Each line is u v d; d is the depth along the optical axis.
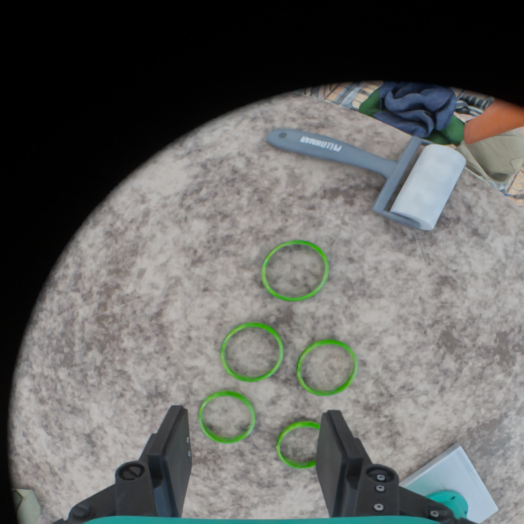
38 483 0.290
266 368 0.349
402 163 0.241
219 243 0.258
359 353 0.374
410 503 0.104
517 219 0.329
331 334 0.352
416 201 0.255
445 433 0.476
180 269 0.257
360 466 0.110
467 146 0.523
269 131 0.198
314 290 0.310
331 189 0.261
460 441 0.493
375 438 0.443
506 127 0.235
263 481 0.424
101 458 0.323
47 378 0.240
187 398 0.333
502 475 0.570
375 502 0.093
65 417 0.275
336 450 0.114
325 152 0.219
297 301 0.320
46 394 0.248
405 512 0.100
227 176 0.217
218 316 0.300
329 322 0.344
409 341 0.385
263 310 0.314
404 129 0.413
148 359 0.293
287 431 0.384
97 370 0.271
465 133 0.305
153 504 0.070
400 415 0.436
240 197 0.237
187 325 0.292
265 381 0.356
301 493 0.453
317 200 0.265
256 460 0.404
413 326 0.376
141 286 0.249
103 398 0.290
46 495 0.304
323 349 0.358
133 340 0.275
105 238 0.198
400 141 0.242
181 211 0.222
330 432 0.123
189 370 0.318
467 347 0.412
